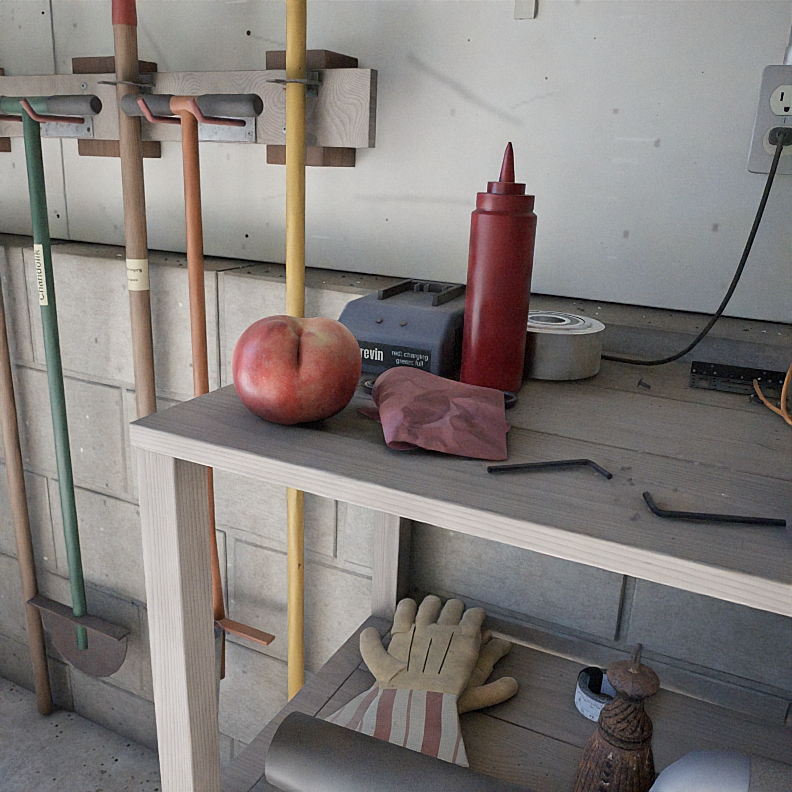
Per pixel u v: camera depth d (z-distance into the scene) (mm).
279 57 946
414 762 632
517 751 792
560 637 964
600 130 881
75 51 1197
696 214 858
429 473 486
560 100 892
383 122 997
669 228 875
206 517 596
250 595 1193
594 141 887
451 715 796
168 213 1196
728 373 734
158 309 1124
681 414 626
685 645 891
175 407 589
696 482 490
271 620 1187
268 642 1122
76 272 1181
